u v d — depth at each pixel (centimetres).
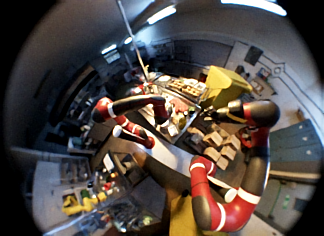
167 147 81.8
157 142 86.7
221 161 81.7
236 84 48.3
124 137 37.3
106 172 62.2
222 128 141.7
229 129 135.0
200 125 146.5
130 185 55.2
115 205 24.5
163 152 79.8
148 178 100.0
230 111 14.4
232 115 14.1
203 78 206.9
